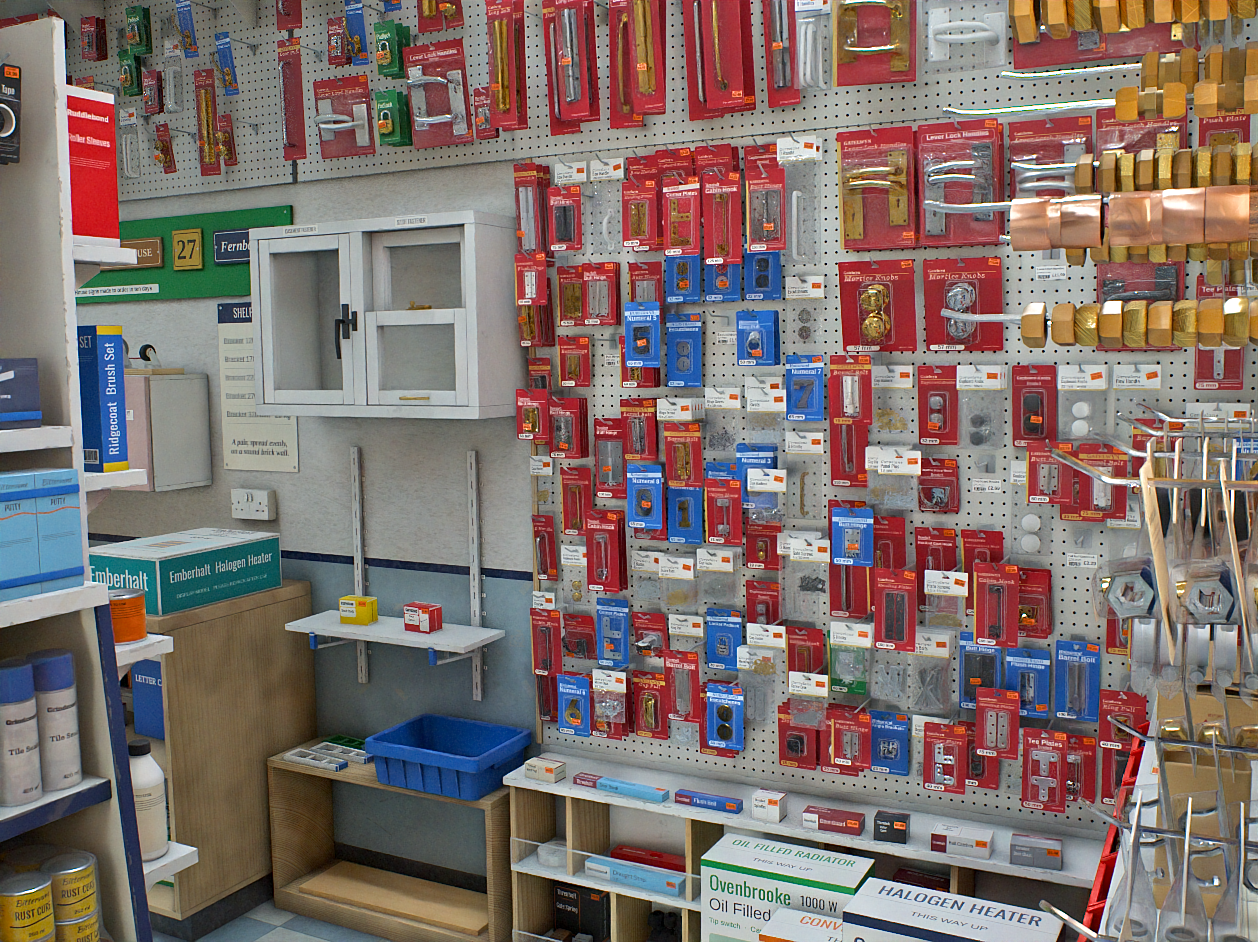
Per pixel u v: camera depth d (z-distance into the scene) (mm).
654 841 3022
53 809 1682
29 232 1744
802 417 2705
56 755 1716
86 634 1765
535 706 3175
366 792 3477
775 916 2395
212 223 3538
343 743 3395
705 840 2826
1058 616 2519
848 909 2058
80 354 1848
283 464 3502
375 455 3347
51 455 1765
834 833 2585
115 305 3779
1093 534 2472
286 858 3370
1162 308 686
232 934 3200
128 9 3438
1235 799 1258
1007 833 2567
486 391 2915
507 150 3037
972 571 2569
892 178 2505
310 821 3455
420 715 3308
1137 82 2354
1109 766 2472
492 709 3241
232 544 3238
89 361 1840
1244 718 1798
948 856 2460
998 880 2627
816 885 2424
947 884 2614
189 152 3545
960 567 2601
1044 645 2538
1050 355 2479
